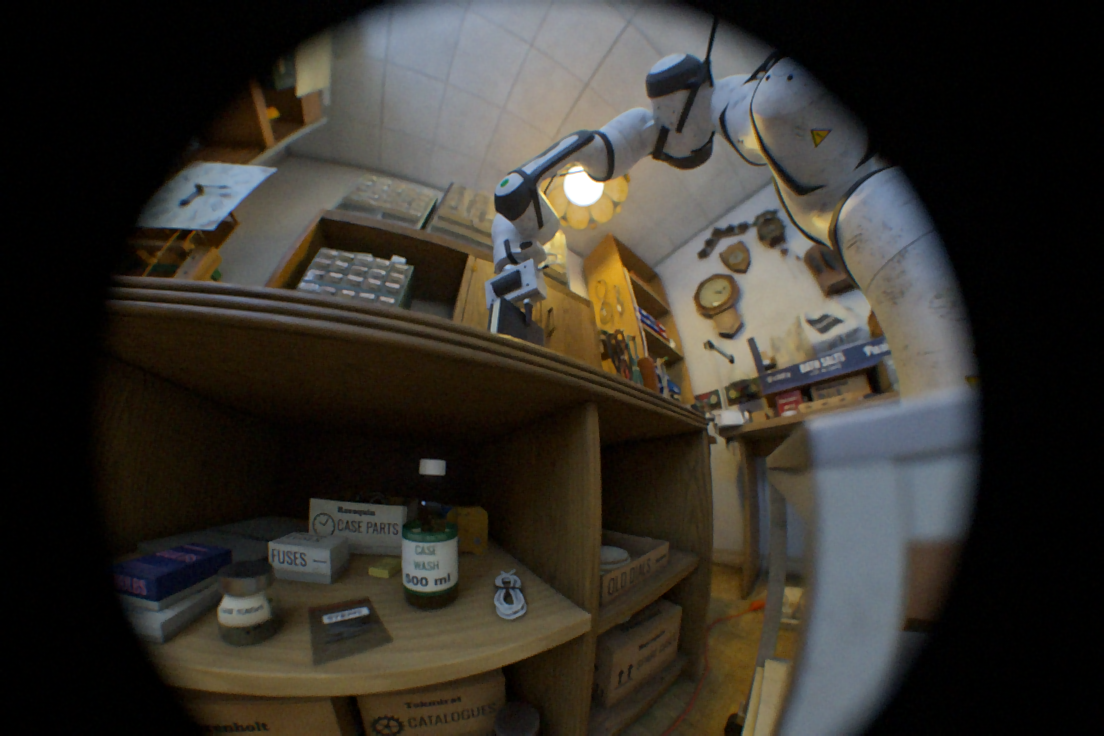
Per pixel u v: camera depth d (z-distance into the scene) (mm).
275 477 414
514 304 445
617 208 822
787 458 79
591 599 217
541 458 348
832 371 407
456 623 181
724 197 784
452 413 331
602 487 692
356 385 212
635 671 274
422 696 209
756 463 834
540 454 352
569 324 744
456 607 211
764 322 801
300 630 108
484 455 652
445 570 217
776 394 603
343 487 526
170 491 120
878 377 286
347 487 532
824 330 422
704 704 228
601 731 194
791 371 533
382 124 491
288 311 104
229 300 76
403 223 539
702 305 1072
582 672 191
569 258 1365
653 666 295
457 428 438
